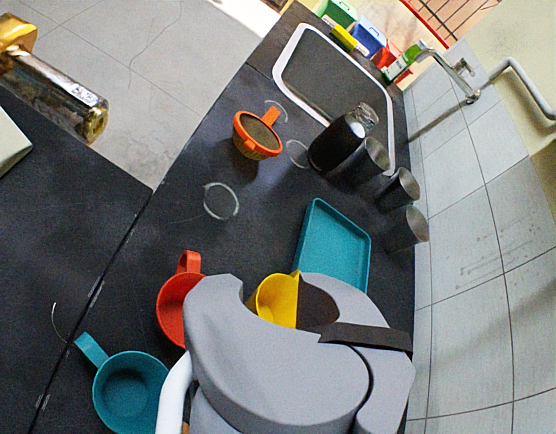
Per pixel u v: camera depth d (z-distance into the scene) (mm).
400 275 593
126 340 302
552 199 404
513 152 519
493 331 400
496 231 486
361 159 580
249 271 419
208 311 122
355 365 92
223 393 80
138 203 375
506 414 305
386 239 585
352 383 84
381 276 559
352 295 139
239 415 77
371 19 2652
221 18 2284
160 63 1722
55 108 867
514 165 505
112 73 1508
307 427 70
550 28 507
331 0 2341
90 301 308
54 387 241
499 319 401
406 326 541
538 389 282
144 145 1438
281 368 91
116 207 358
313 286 155
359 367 91
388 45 2596
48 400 232
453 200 624
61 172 335
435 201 675
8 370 221
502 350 369
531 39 569
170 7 2020
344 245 534
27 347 242
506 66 609
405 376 85
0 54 764
